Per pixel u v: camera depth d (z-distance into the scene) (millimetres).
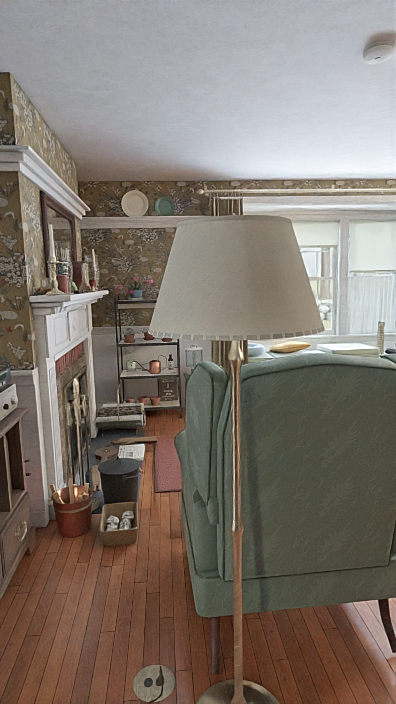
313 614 1810
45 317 2424
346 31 1874
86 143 3275
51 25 1781
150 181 4523
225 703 1392
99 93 2424
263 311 974
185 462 1809
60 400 2801
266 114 2787
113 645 1678
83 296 2733
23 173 2271
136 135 3125
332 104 2652
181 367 4838
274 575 1502
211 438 1378
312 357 1329
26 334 2357
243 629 1740
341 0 1664
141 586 2001
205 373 1373
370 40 1949
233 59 2088
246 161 3869
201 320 986
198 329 985
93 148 3399
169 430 4111
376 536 1496
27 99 2441
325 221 5339
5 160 2180
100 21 1762
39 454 2460
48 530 2477
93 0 1631
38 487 2488
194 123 2915
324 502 1431
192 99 2533
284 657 1606
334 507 1441
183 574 2077
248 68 2179
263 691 1449
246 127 3014
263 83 2349
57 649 1665
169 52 2011
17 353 2368
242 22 1791
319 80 2329
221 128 3022
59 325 2791
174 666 1580
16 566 2026
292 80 2321
